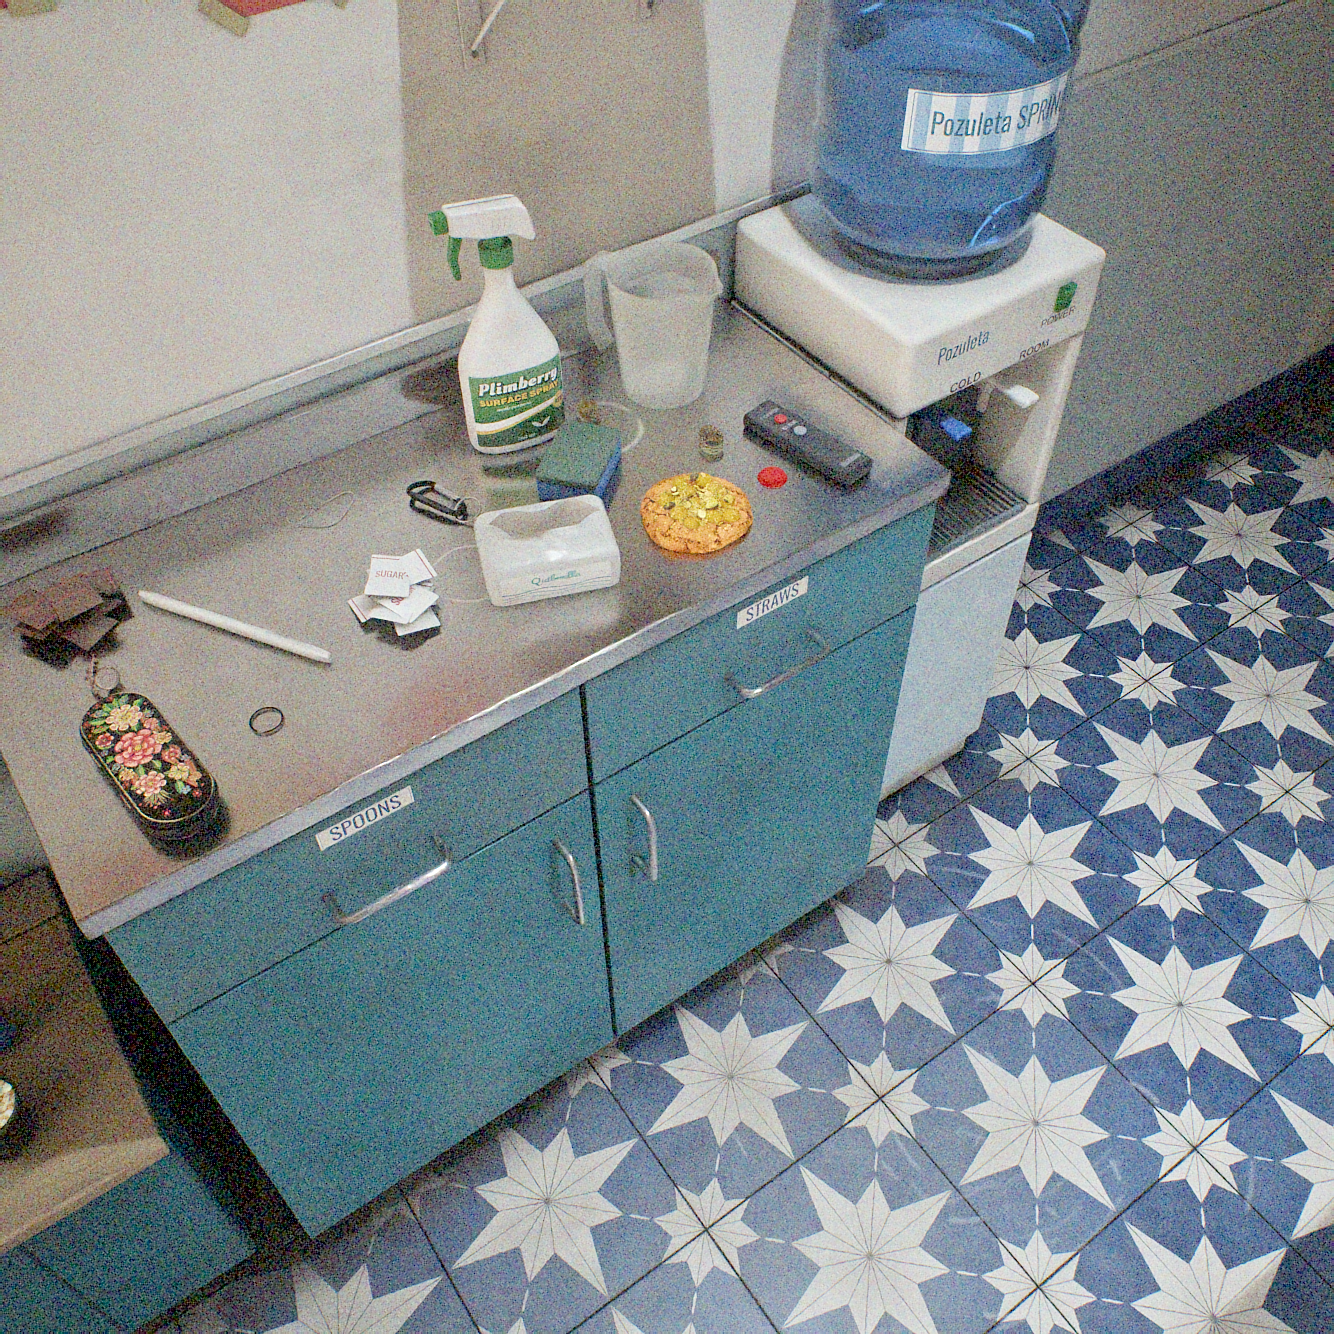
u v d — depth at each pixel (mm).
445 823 1181
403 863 1181
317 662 1148
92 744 1049
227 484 1294
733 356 1462
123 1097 1300
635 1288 1596
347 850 1118
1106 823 2063
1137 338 2256
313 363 1292
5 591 1210
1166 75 1834
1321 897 1970
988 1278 1602
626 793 1341
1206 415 2617
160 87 1046
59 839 1021
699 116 1389
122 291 1132
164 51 1031
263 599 1202
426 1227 1646
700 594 1204
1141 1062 1792
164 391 1216
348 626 1178
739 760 1444
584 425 1325
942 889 1981
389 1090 1437
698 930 1667
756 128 1447
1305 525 2540
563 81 1264
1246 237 2264
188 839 1021
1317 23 1980
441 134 1221
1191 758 2151
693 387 1421
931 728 1979
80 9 978
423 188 1245
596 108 1306
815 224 1483
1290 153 2174
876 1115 1742
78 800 1047
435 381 1369
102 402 1186
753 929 1775
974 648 1890
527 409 1312
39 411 1155
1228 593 2415
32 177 1031
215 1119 1742
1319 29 1993
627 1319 1572
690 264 1362
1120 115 1828
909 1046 1809
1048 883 1988
